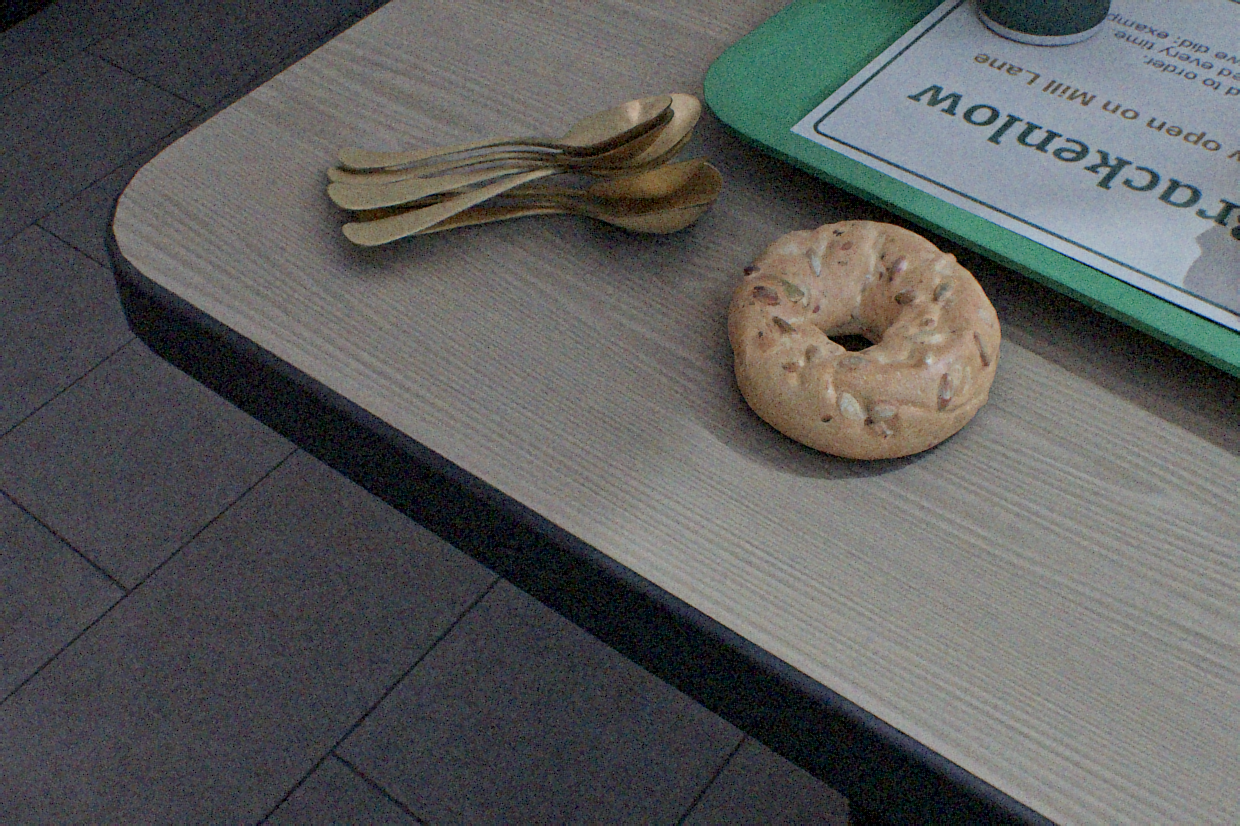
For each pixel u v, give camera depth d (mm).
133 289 567
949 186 571
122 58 2334
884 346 476
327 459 529
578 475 478
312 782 1373
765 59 617
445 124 627
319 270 560
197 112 2207
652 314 532
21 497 1655
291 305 546
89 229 2011
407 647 1479
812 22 636
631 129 541
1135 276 528
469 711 1421
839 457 477
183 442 1704
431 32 682
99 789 1378
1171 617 425
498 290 546
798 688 418
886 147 592
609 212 559
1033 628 425
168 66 2308
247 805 1359
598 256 558
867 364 463
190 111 2210
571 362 516
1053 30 634
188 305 551
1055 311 523
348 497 1630
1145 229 547
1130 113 601
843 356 468
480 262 559
